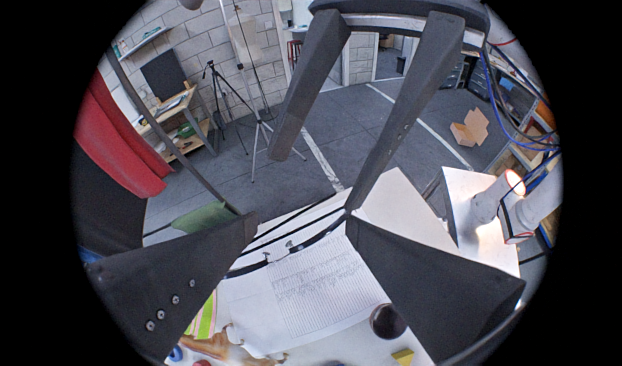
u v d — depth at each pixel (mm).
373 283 332
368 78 2638
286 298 329
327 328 284
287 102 108
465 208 544
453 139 1738
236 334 277
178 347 228
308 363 238
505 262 377
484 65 121
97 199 360
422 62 60
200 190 1613
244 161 1786
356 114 2107
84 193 290
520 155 873
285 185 1550
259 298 330
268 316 305
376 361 225
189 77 1555
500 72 1810
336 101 2340
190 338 171
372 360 228
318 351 254
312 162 1681
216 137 2088
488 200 456
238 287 345
